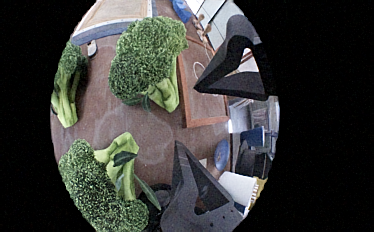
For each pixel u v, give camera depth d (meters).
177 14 0.277
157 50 0.073
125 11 0.185
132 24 0.078
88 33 0.131
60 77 0.052
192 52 0.228
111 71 0.076
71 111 0.093
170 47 0.093
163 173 0.169
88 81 0.138
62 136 0.095
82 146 0.058
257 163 0.190
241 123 1.664
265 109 1.406
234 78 0.052
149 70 0.079
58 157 0.079
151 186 0.149
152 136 0.173
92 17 0.135
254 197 0.075
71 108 0.094
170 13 0.262
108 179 0.056
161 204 0.097
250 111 2.090
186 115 0.181
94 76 0.145
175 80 0.142
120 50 0.079
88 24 0.120
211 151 0.218
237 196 0.119
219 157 0.222
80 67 0.095
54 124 0.084
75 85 0.098
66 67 0.051
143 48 0.077
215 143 0.227
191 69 0.213
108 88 0.155
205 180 0.054
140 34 0.065
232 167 1.340
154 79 0.088
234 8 0.645
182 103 0.192
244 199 0.096
